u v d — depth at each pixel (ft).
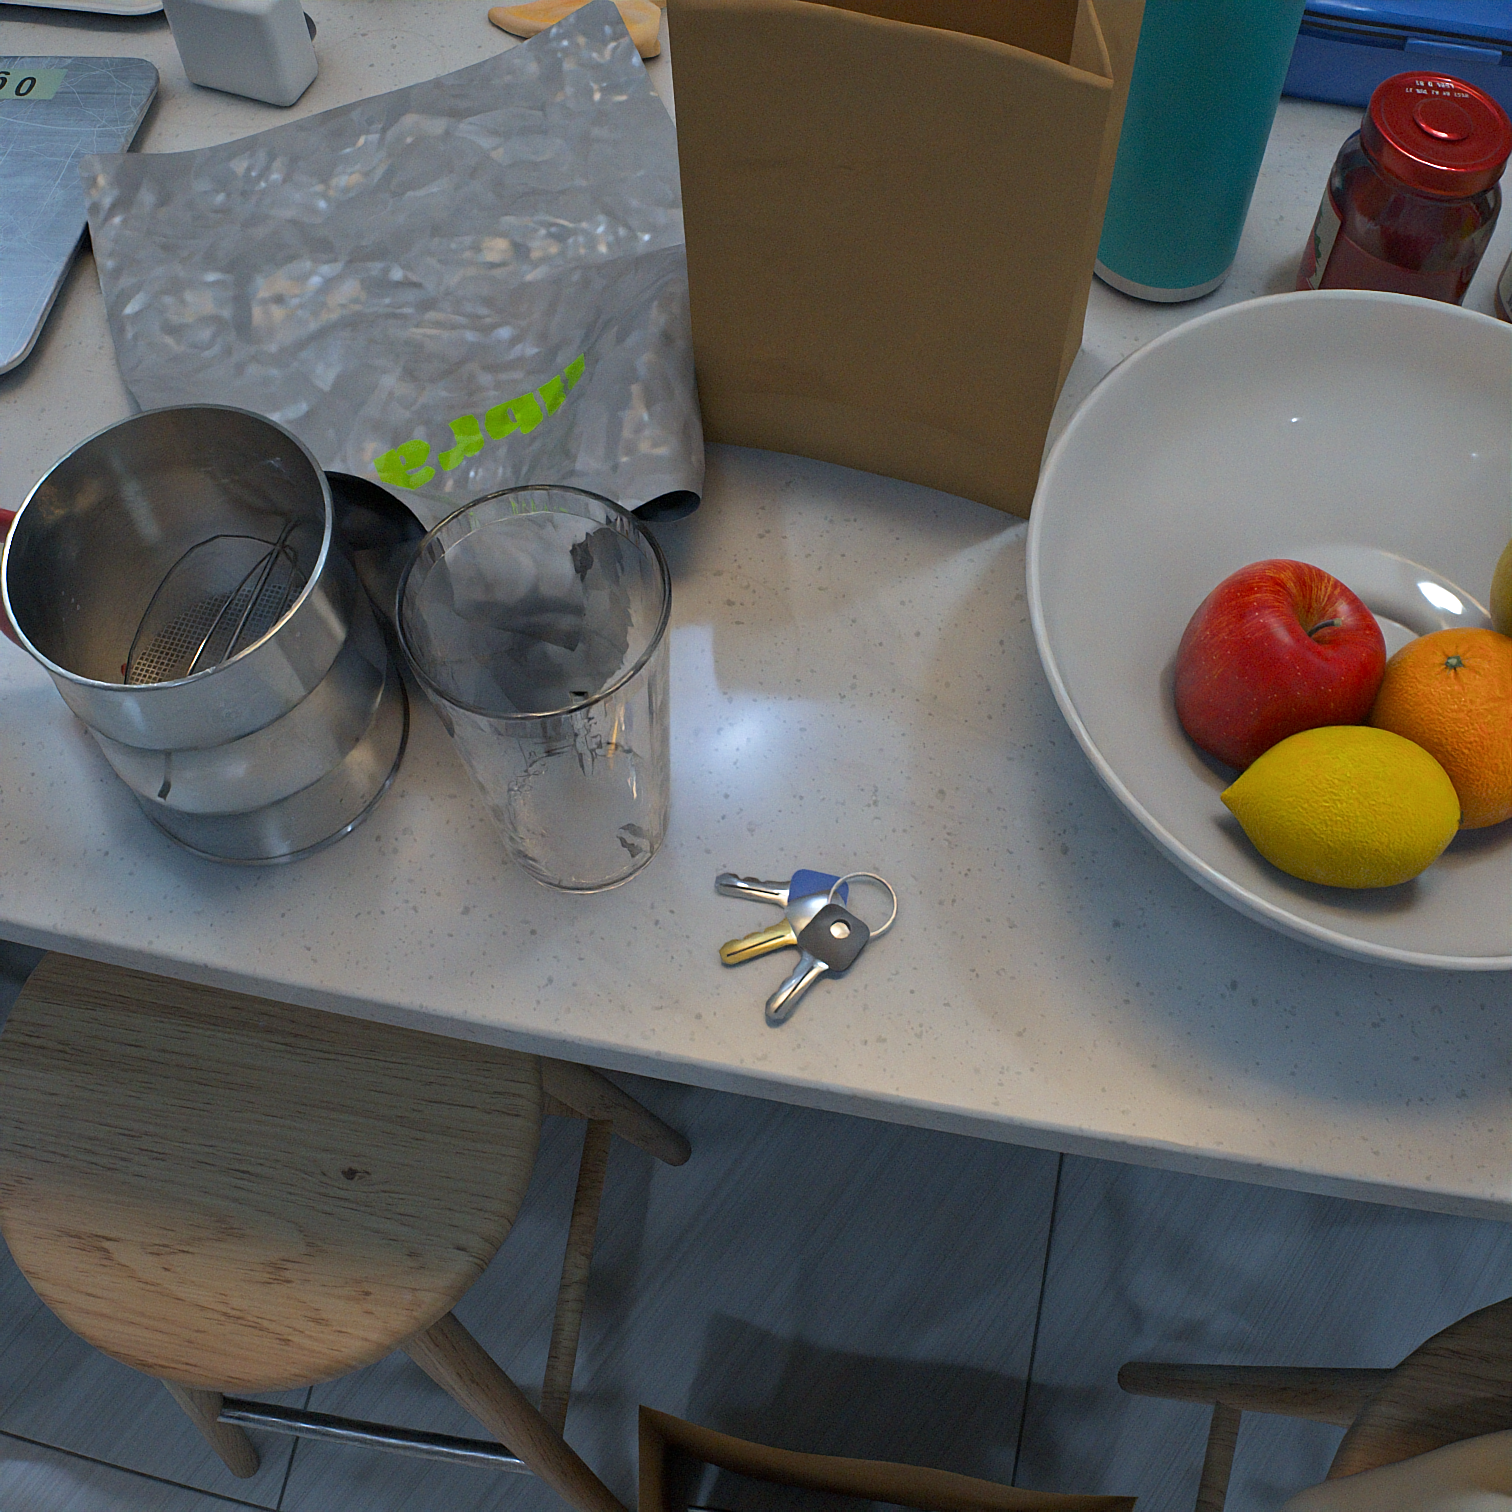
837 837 2.204
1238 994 2.093
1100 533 2.205
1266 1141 2.005
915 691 2.301
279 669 1.878
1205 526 2.284
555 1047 2.123
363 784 2.179
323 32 2.961
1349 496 2.315
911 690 2.302
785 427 2.453
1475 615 2.267
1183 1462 4.585
